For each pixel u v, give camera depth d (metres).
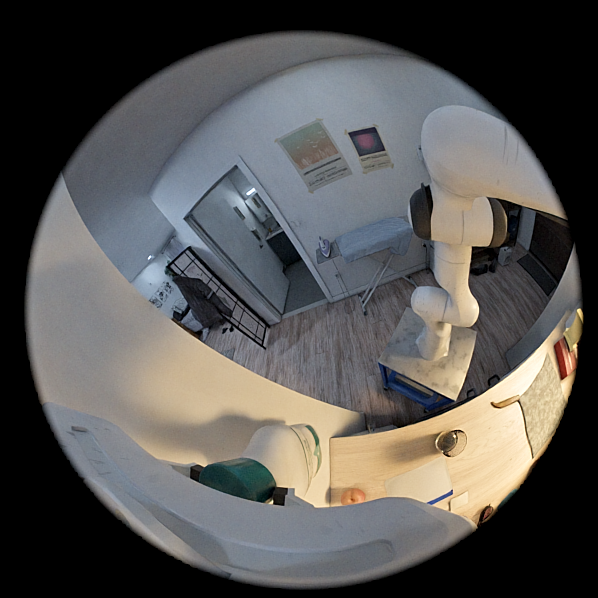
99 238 0.563
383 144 0.760
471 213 0.122
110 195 0.369
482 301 0.990
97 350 0.066
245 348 2.585
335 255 1.310
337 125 0.689
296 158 0.953
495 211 0.085
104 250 0.775
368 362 1.443
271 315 2.433
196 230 1.423
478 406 0.234
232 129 0.667
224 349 2.923
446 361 0.516
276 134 0.768
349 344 1.686
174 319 3.398
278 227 3.377
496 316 0.803
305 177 1.090
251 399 0.266
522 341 0.363
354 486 0.291
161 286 3.510
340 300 2.172
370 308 1.829
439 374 0.506
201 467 0.063
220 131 0.655
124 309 0.114
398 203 1.180
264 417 0.273
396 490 0.212
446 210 0.153
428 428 0.311
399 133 0.625
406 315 0.782
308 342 1.999
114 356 0.087
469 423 0.224
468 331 0.508
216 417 0.186
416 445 0.296
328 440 0.456
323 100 0.490
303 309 2.443
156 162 0.595
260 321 2.446
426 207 0.175
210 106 0.369
